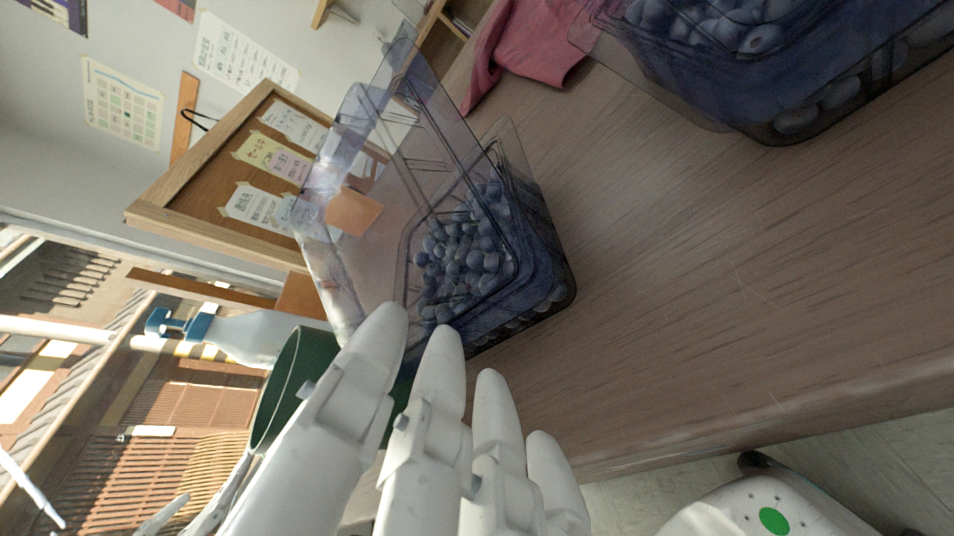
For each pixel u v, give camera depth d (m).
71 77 1.456
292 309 0.518
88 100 1.533
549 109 0.231
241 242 0.756
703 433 0.096
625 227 0.143
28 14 1.279
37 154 1.585
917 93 0.086
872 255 0.082
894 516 0.525
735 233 0.108
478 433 0.073
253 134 1.019
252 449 0.176
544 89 0.248
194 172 0.783
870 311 0.079
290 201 0.952
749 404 0.090
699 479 0.733
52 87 1.475
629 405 0.115
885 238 0.081
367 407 0.053
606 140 0.173
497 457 0.066
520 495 0.061
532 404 0.148
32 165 1.546
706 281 0.110
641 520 0.790
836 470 0.588
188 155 0.799
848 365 0.078
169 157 1.801
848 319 0.081
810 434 0.498
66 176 1.612
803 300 0.089
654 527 0.765
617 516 0.833
